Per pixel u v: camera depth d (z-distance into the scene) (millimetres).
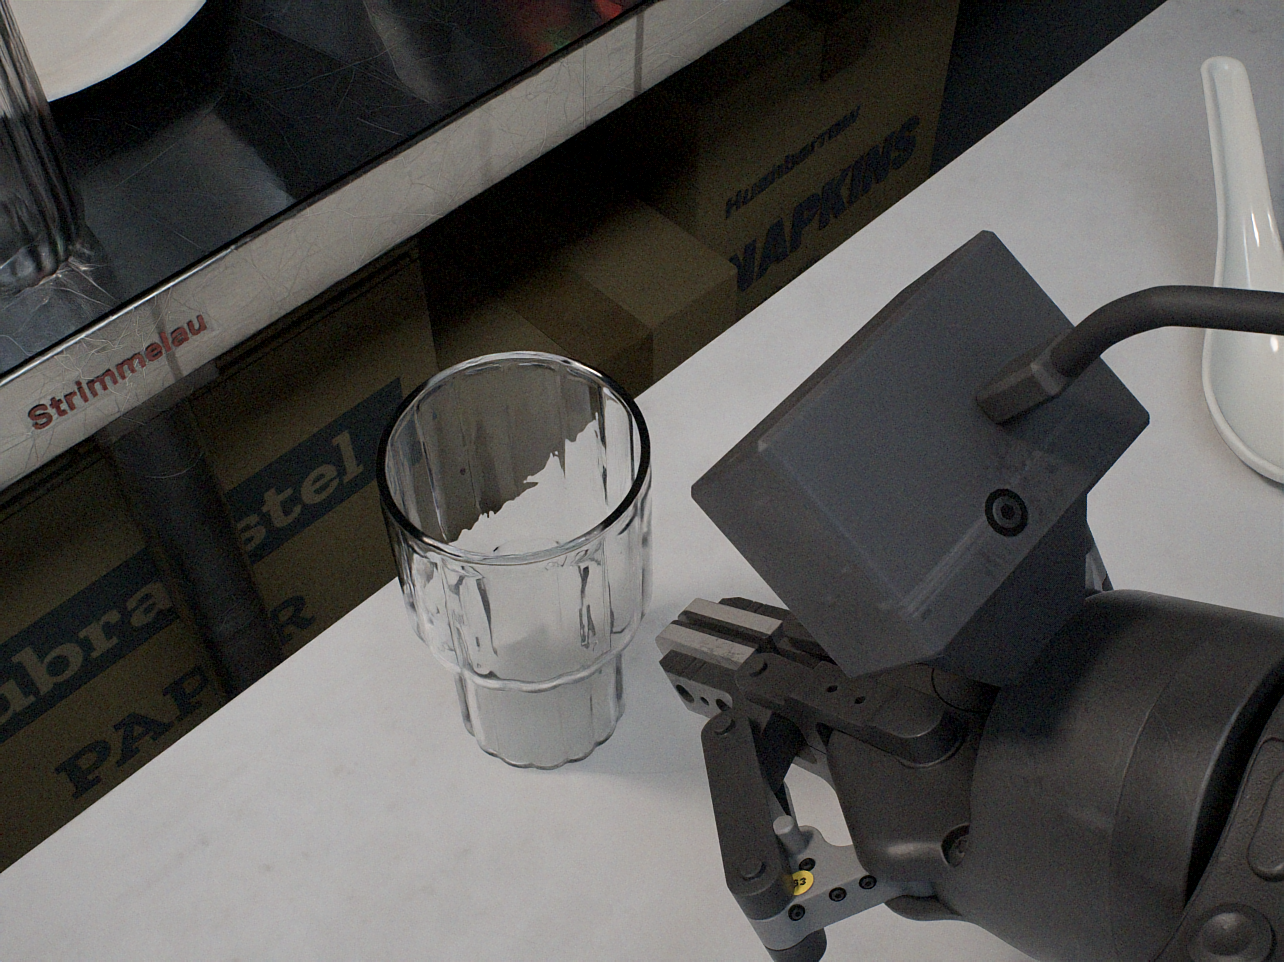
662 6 571
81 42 542
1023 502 244
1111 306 216
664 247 898
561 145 963
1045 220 657
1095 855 242
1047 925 256
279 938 449
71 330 455
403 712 499
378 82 535
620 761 486
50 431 465
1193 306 205
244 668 671
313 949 447
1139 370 597
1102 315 218
